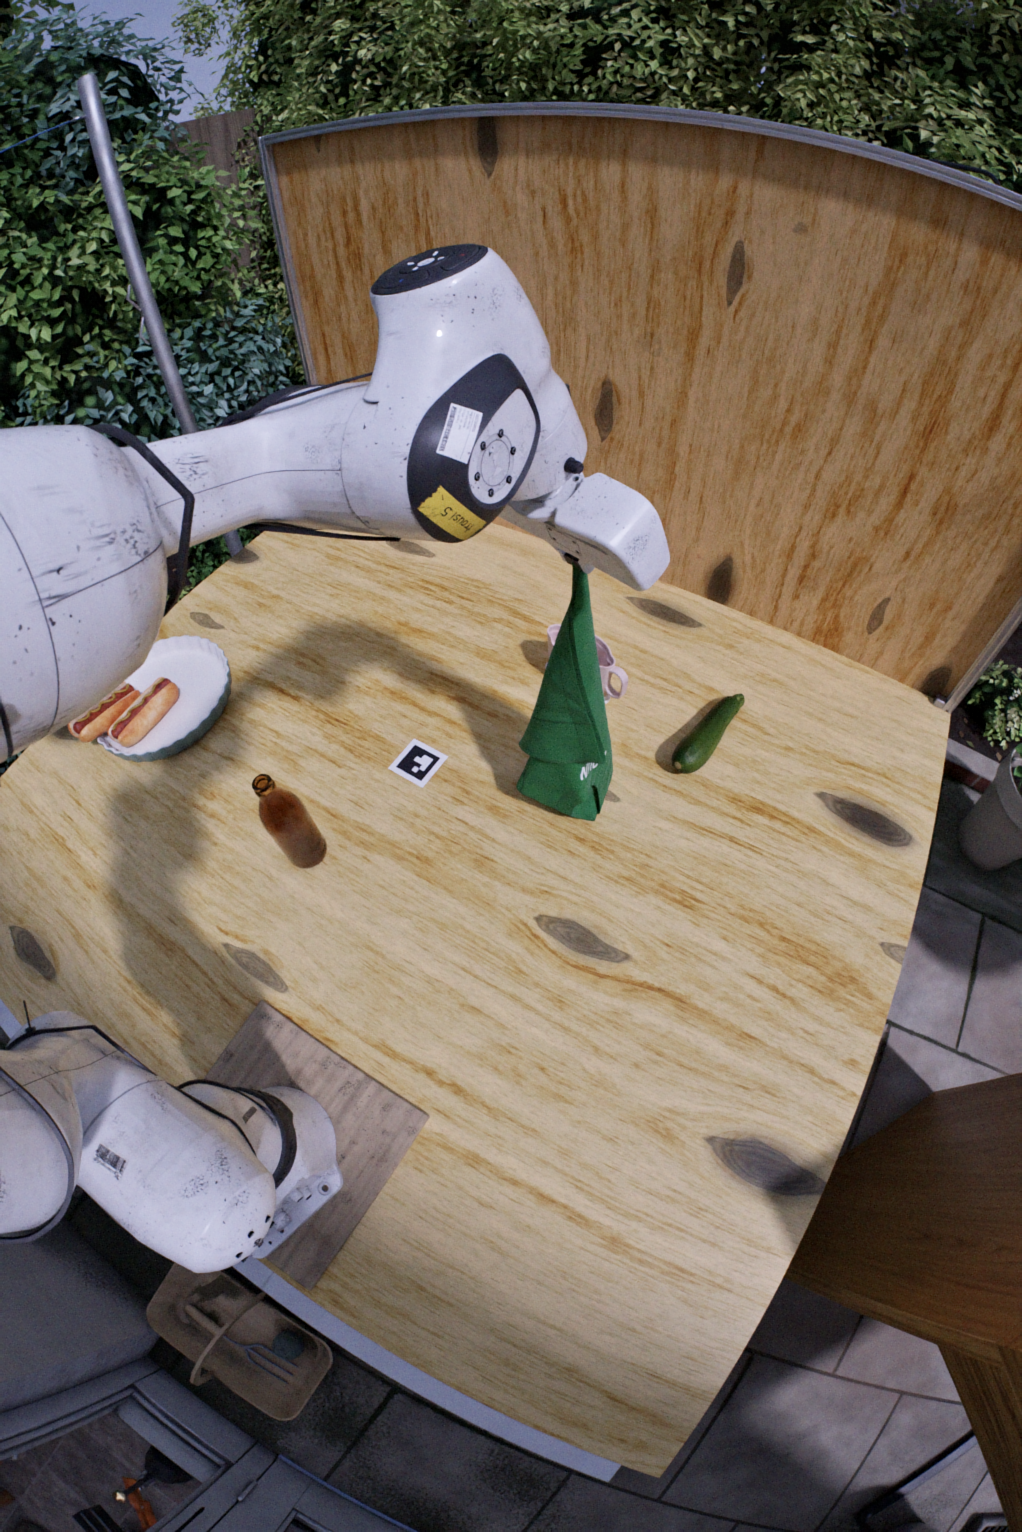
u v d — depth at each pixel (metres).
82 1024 0.396
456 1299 0.556
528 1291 0.561
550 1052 0.721
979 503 0.722
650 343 0.820
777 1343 0.979
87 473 0.149
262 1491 0.671
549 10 1.351
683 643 1.092
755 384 0.788
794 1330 0.992
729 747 0.966
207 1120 0.372
